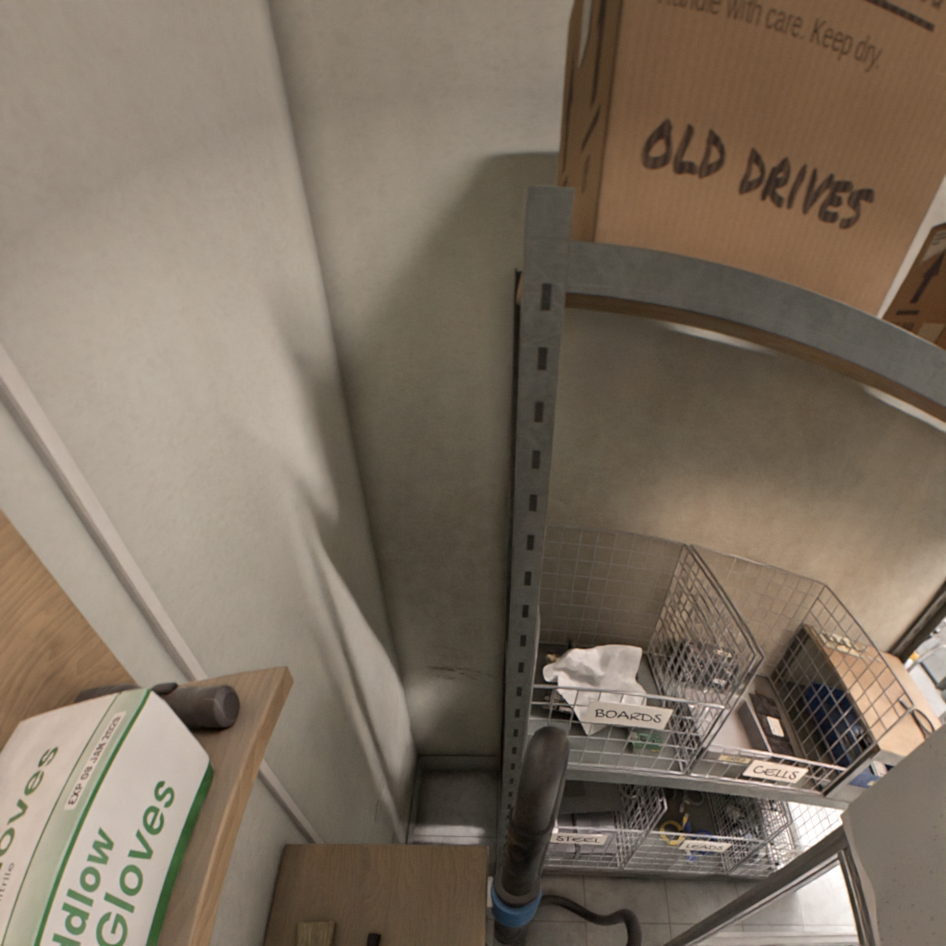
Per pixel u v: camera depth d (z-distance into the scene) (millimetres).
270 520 350
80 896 104
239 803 178
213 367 176
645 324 286
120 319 93
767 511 534
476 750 1421
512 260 227
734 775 793
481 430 484
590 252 112
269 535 358
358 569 659
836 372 267
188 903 153
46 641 140
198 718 174
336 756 688
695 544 651
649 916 1304
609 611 859
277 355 237
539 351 184
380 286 255
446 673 1091
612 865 1263
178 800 152
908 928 339
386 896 488
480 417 460
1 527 92
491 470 559
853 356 127
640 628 867
